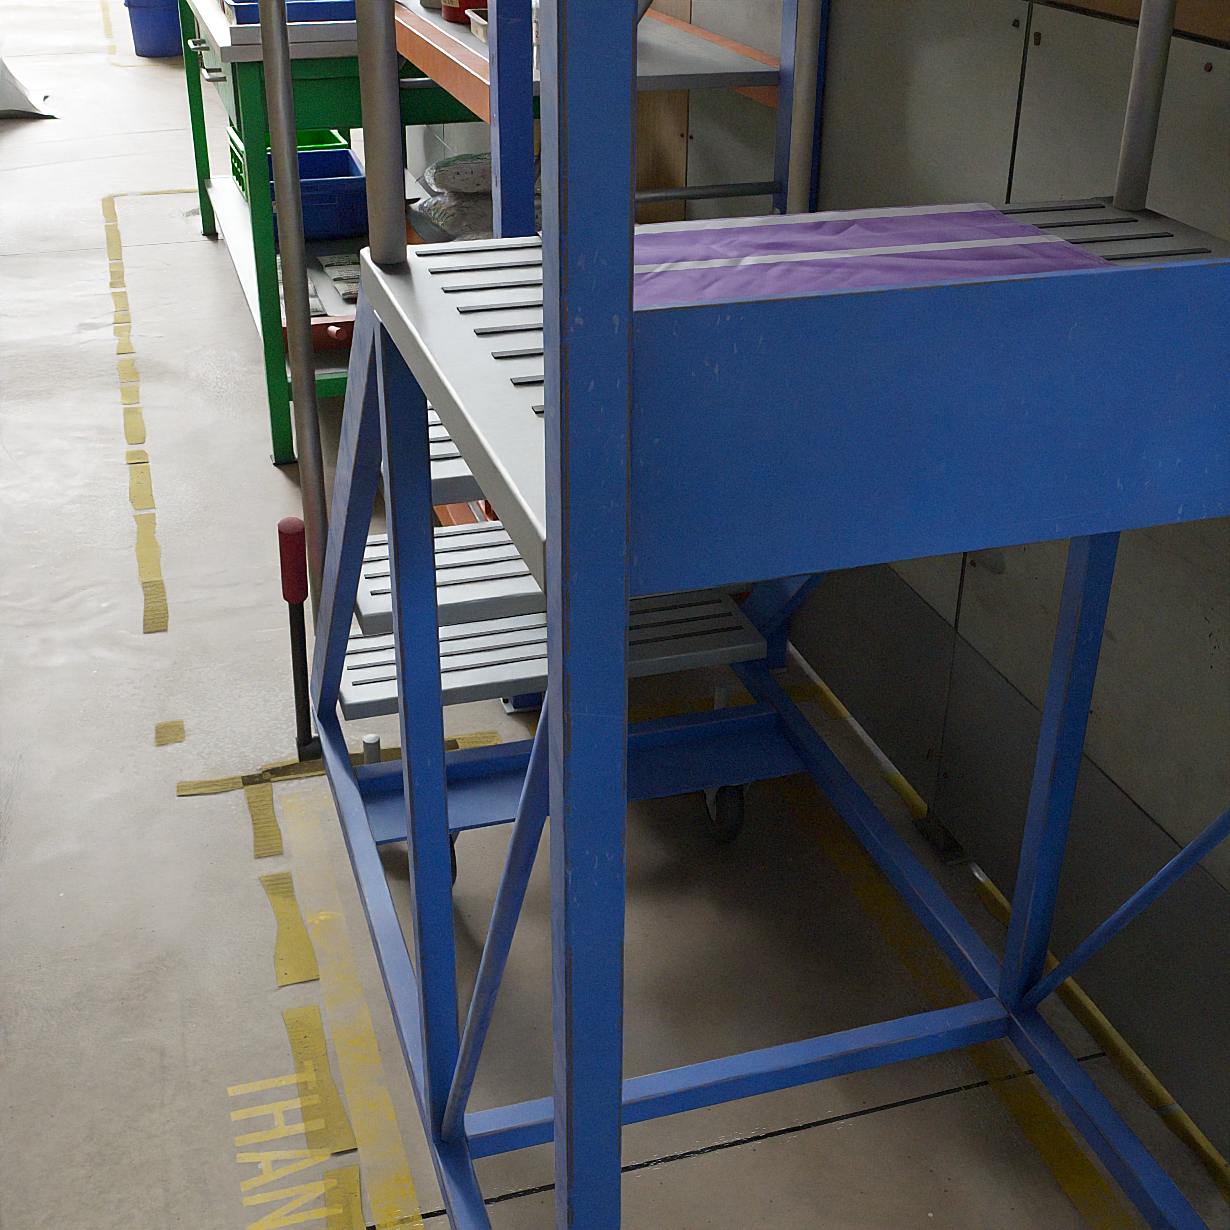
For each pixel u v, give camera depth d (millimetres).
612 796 715
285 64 1578
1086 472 741
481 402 827
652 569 693
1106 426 732
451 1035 1349
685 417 664
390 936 1655
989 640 1856
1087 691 1390
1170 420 742
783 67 2080
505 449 770
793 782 2209
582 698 686
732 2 2338
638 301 977
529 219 2035
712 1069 1488
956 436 710
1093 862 1701
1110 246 1120
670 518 684
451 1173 1373
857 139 2009
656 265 1050
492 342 915
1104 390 723
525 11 1916
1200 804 1504
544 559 686
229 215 4340
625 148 582
